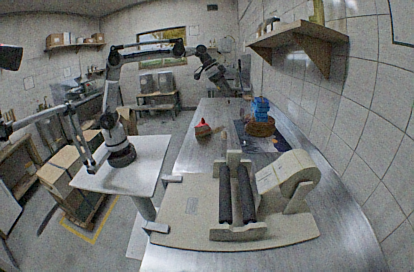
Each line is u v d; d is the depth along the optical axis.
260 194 0.323
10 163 0.769
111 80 0.496
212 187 0.458
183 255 0.270
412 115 0.102
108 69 0.471
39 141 1.489
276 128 0.846
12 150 0.682
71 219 0.848
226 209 0.301
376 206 0.192
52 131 1.496
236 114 1.065
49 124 1.430
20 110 1.026
